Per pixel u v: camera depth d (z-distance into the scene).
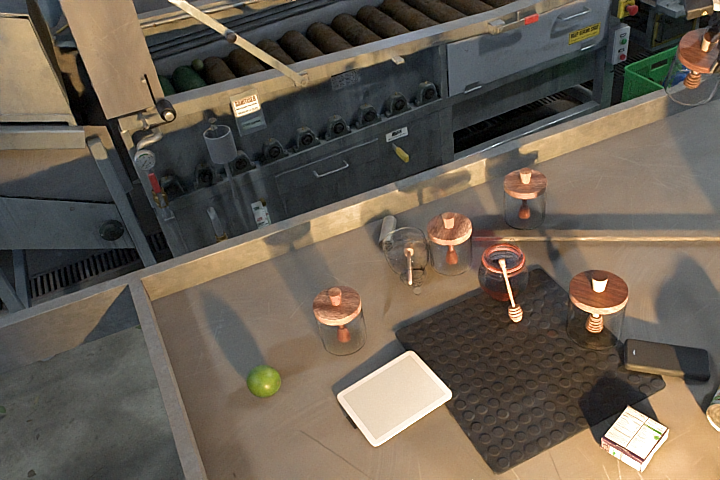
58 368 2.425
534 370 1.259
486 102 2.743
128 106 2.062
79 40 1.903
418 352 1.327
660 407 1.172
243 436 1.241
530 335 1.323
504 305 1.391
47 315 1.477
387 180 2.679
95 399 2.293
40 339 1.506
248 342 1.416
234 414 1.281
